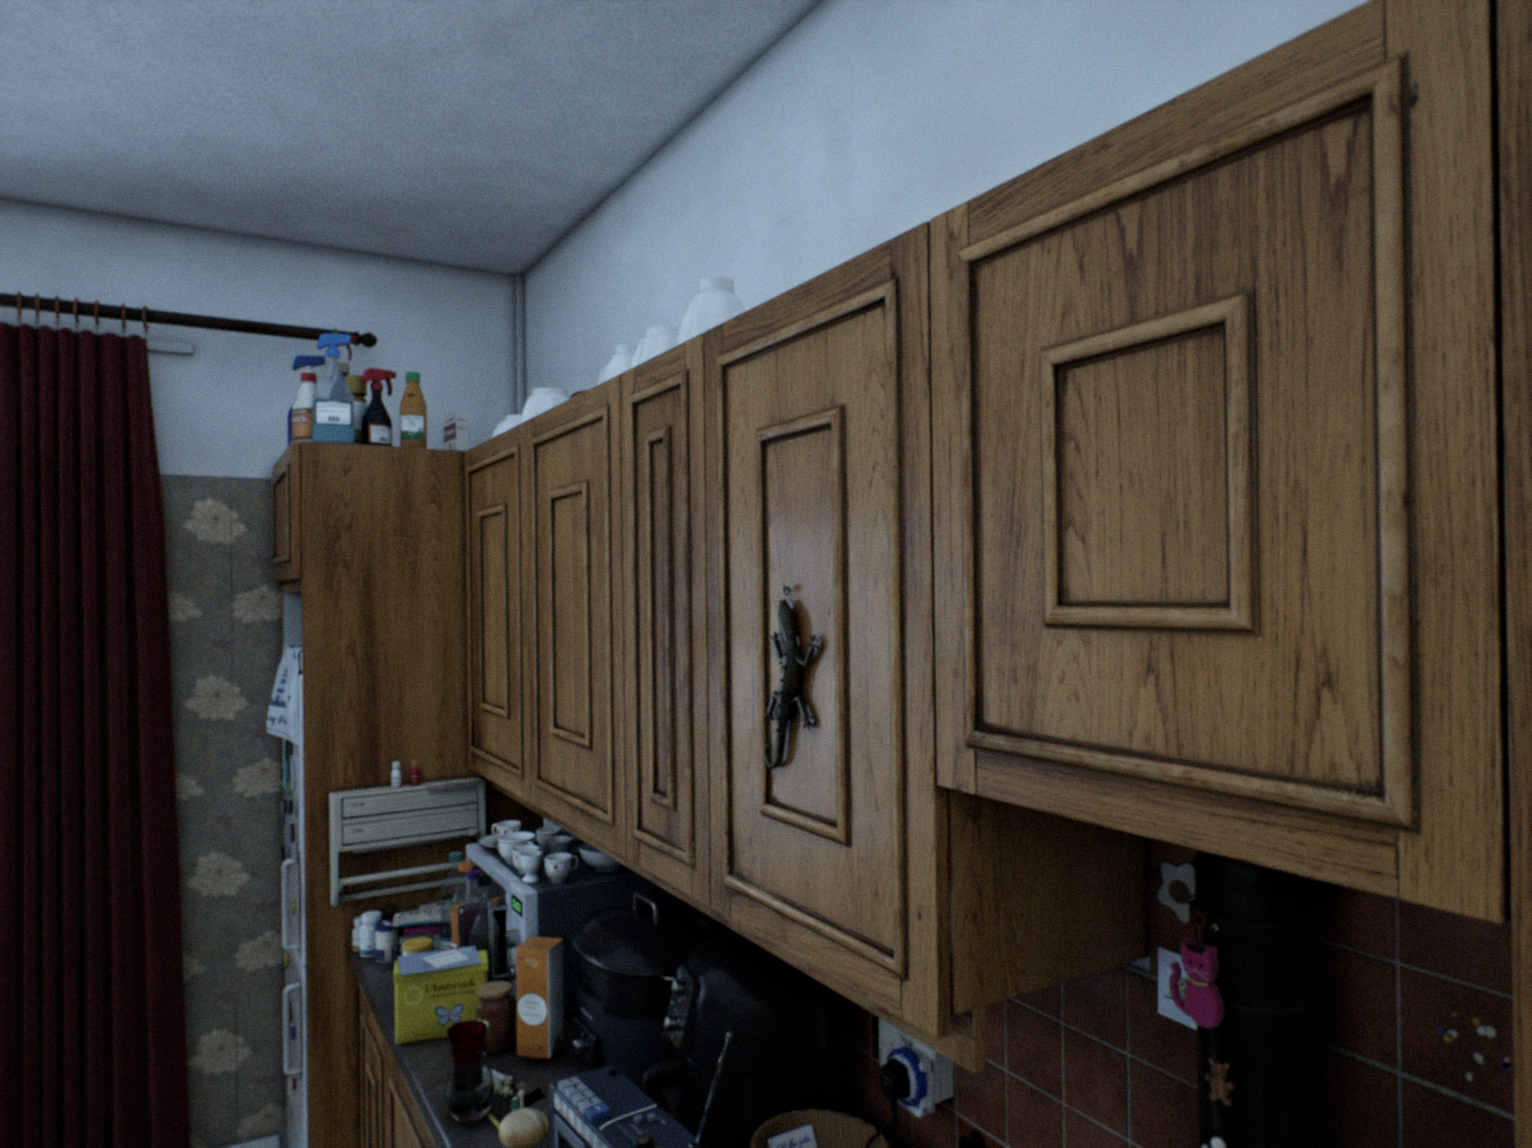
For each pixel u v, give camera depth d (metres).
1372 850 0.688
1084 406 0.903
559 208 2.878
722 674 1.485
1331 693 0.712
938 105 1.598
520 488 2.363
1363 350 0.691
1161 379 0.832
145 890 2.830
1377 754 0.686
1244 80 0.765
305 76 2.127
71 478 2.713
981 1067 1.113
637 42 2.011
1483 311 0.627
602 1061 1.923
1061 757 0.919
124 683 2.778
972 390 1.024
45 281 2.807
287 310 3.120
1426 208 0.655
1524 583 0.609
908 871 1.124
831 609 1.253
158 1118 2.788
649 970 1.856
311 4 1.868
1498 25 0.619
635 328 2.648
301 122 2.334
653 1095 1.677
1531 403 0.605
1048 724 0.943
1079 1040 1.355
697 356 1.563
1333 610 0.711
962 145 1.551
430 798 2.690
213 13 1.892
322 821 2.623
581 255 2.991
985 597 1.015
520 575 2.363
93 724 2.723
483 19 1.924
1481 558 0.629
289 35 1.970
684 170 2.388
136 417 2.774
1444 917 0.964
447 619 2.791
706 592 1.547
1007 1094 1.474
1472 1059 0.944
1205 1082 1.051
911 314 1.111
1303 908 1.013
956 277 1.047
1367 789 0.689
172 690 2.951
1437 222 0.649
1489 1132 0.932
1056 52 1.385
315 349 3.159
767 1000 1.635
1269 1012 1.001
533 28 1.957
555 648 2.155
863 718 1.197
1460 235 0.638
